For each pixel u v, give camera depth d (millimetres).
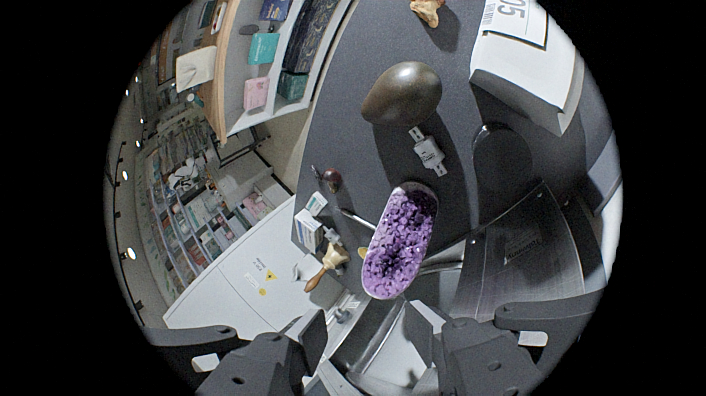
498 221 171
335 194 349
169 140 1724
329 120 256
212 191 2068
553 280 51
